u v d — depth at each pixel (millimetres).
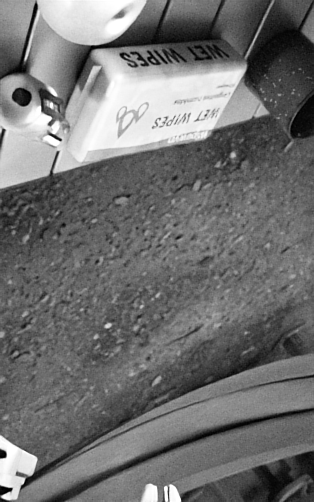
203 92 843
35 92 708
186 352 4014
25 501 1416
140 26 786
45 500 1469
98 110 772
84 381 3513
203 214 3002
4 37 693
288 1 900
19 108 711
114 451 1512
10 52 710
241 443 1734
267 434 1755
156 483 1666
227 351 4362
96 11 623
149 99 796
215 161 2758
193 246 3155
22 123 708
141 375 3860
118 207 2607
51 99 722
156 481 1662
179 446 1643
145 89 780
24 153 824
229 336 4218
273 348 4850
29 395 3278
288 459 6220
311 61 916
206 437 1646
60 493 1490
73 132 802
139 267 3011
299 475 6165
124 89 761
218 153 2730
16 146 809
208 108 871
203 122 886
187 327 3758
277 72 922
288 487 6039
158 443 1596
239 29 885
